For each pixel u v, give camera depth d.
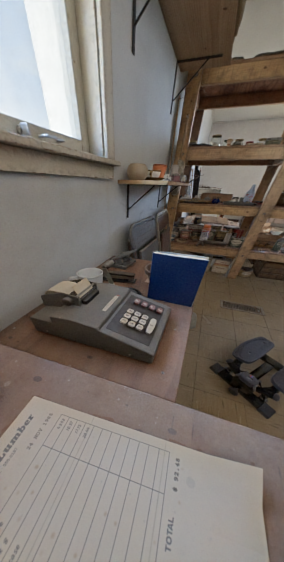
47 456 0.158
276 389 0.791
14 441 0.167
